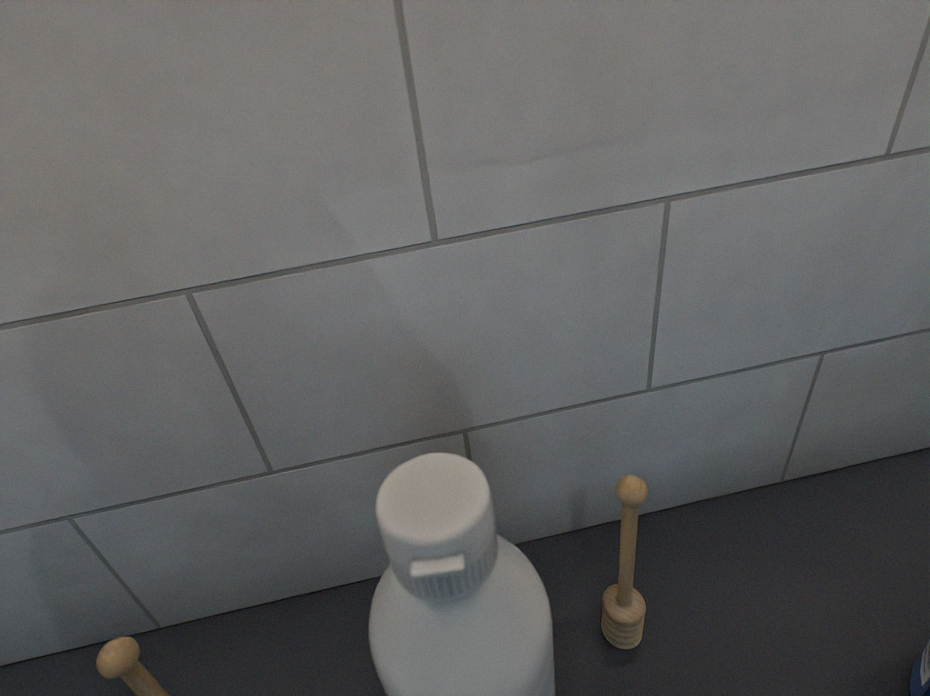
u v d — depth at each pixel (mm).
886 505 289
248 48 151
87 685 264
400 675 144
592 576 276
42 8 139
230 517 250
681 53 173
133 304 186
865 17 177
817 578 258
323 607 283
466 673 138
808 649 231
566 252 205
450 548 123
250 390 214
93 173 162
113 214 169
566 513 292
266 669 258
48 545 240
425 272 199
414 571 122
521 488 275
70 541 241
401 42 157
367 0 150
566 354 232
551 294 214
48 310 182
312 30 152
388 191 180
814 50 180
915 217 225
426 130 172
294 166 171
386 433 239
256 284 190
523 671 143
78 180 162
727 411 270
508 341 223
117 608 271
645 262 214
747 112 187
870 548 268
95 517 236
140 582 263
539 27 161
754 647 235
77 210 167
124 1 141
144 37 146
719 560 274
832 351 260
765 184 204
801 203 211
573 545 295
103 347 193
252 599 286
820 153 201
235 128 162
